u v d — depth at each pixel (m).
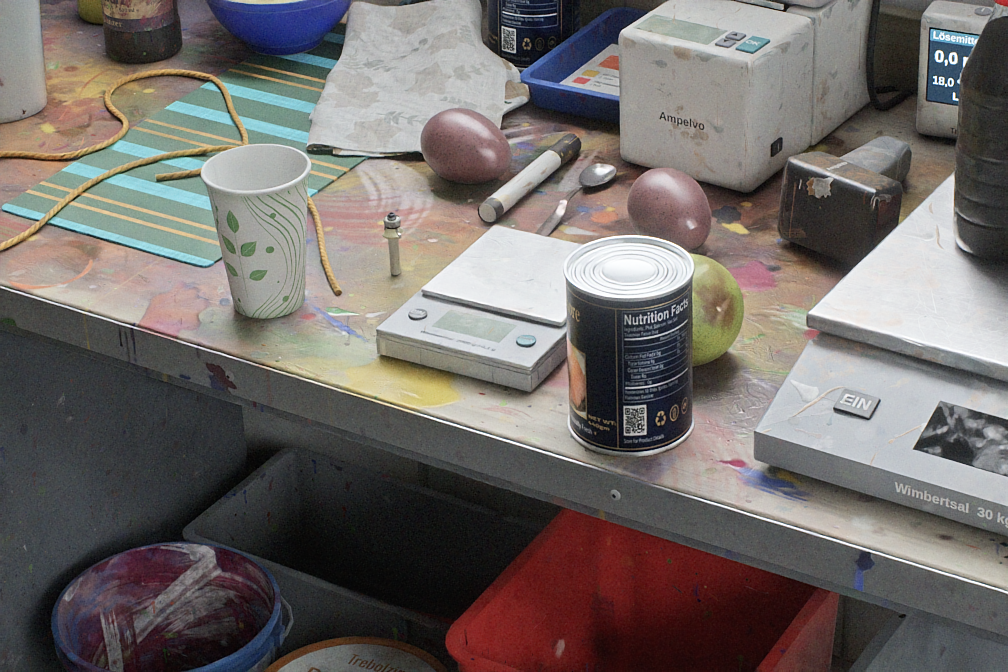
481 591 2.566
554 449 1.604
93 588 2.389
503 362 1.663
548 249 1.788
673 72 1.893
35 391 2.328
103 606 2.405
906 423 1.531
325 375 1.700
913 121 2.016
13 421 2.311
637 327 1.543
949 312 1.586
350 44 2.158
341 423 1.699
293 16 2.134
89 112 2.106
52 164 2.018
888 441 1.525
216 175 1.764
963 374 1.551
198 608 2.443
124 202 1.946
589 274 1.569
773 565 1.595
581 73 2.112
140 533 2.531
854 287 1.621
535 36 2.117
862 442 1.529
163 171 1.992
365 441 1.756
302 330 1.756
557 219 1.879
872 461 1.517
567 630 2.162
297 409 1.717
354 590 2.647
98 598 2.397
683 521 1.564
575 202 1.914
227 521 2.559
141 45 2.182
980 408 1.526
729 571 2.144
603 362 1.561
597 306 1.543
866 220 1.763
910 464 1.508
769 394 1.651
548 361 1.678
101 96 2.135
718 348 1.660
